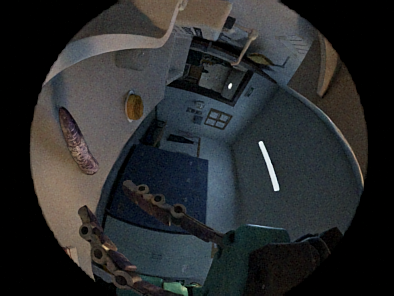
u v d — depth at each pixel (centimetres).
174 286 12.8
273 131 172.5
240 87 181.1
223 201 208.4
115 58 10.8
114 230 74.7
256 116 235.8
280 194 121.7
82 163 7.9
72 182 8.0
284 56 28.5
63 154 6.1
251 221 158.4
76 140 5.1
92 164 10.8
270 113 185.8
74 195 7.9
